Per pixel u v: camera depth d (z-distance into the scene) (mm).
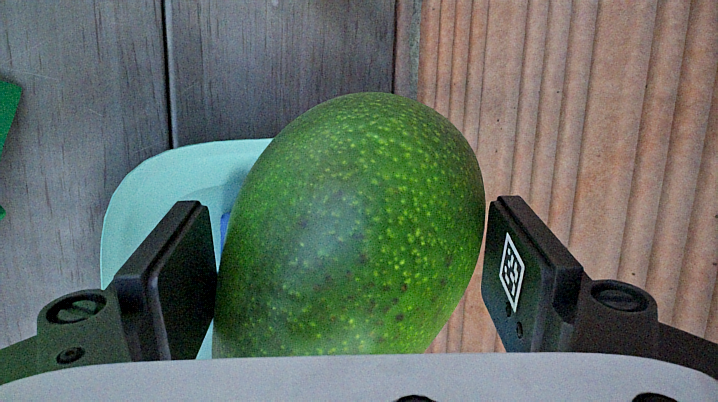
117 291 91
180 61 266
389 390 56
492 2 279
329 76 321
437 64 324
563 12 246
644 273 230
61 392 57
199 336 118
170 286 99
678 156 210
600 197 241
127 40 250
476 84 298
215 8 271
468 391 56
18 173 235
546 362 61
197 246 117
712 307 208
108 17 243
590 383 57
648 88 219
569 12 245
